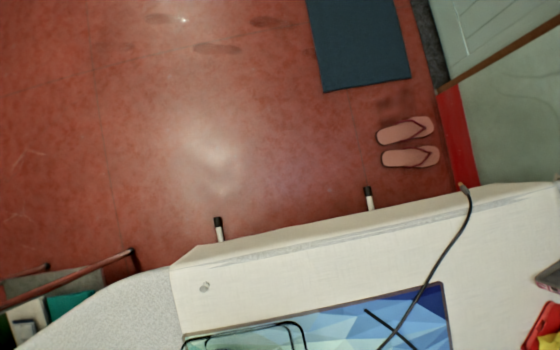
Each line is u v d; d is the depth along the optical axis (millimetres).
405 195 1289
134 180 1294
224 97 1305
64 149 1299
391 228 412
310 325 403
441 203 472
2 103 1308
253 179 1293
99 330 407
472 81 1037
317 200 1289
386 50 1305
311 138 1298
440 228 409
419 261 408
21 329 950
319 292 408
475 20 1049
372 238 410
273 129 1300
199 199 1291
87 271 945
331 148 1297
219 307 407
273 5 1319
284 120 1301
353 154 1296
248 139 1299
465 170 1196
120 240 1285
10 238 1286
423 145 1296
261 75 1308
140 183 1293
